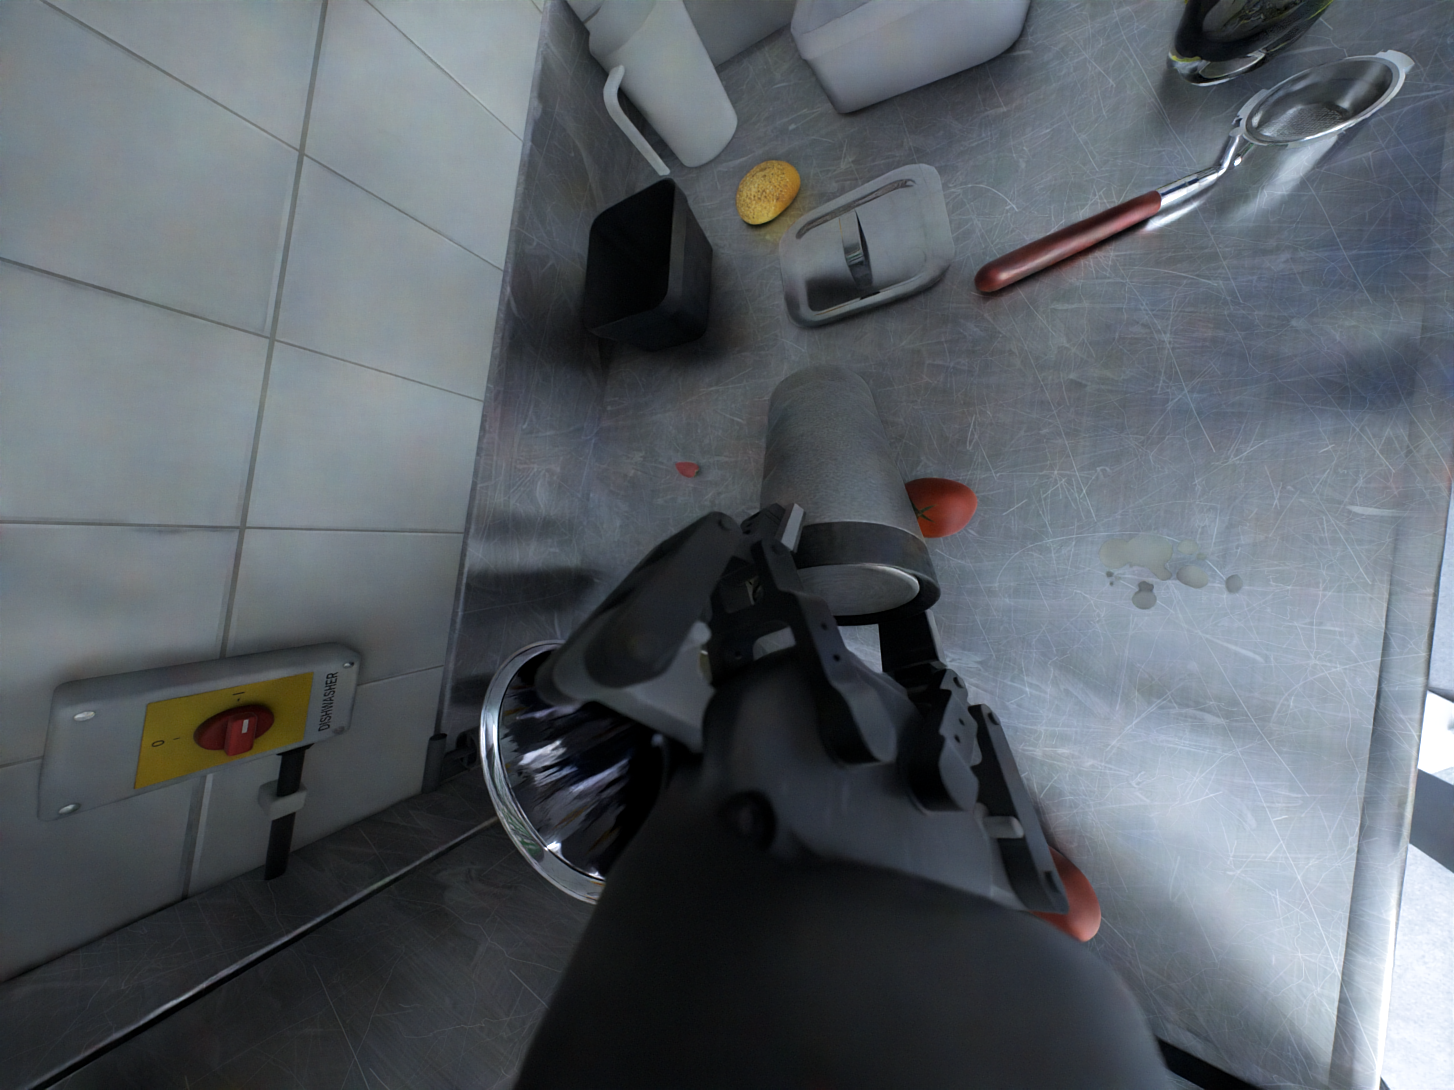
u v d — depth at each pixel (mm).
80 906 269
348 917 300
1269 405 253
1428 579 218
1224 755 251
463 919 305
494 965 276
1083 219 308
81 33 236
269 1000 248
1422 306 227
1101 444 292
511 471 464
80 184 241
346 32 326
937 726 96
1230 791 248
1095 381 297
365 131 342
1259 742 244
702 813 56
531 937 296
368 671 387
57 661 252
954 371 345
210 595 300
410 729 423
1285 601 244
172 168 266
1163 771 263
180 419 280
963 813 88
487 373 447
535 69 444
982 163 347
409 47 360
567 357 508
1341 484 237
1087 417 298
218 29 275
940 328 353
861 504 145
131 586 271
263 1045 227
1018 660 306
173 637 288
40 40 226
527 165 440
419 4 362
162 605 283
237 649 315
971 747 98
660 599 69
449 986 262
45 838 256
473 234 420
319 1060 223
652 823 60
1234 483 258
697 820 55
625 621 61
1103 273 300
